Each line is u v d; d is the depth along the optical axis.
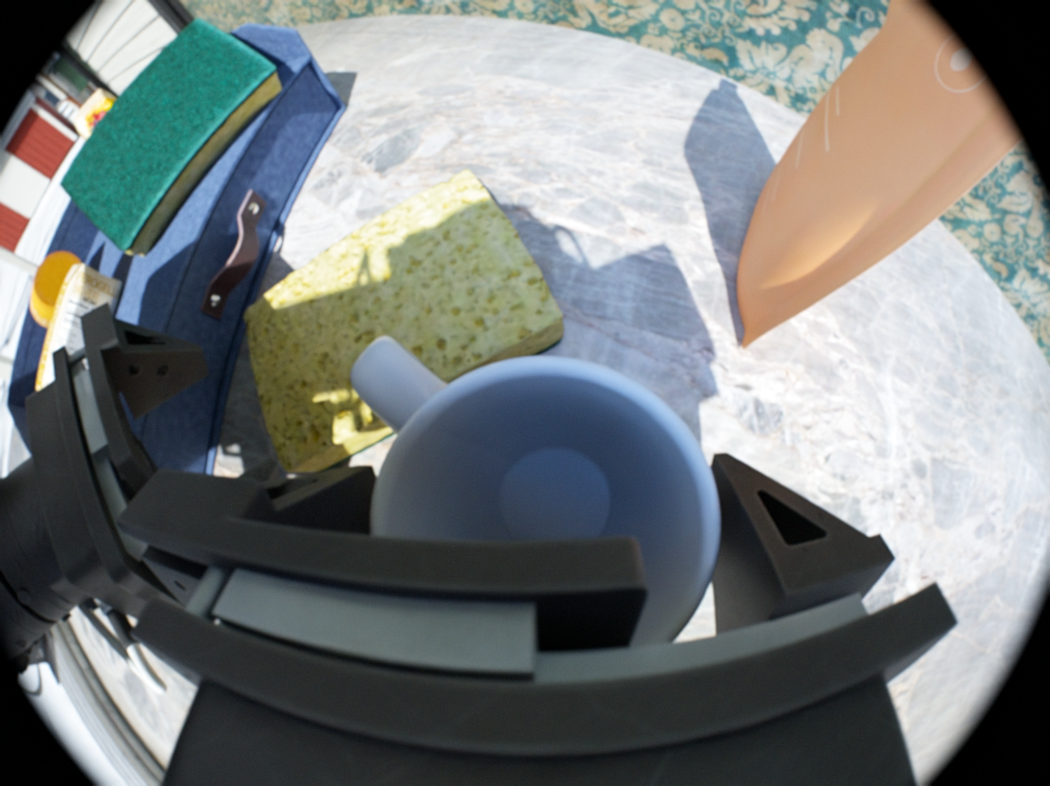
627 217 0.205
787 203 0.119
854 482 0.159
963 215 0.143
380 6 0.285
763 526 0.068
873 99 0.059
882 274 0.175
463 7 0.263
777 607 0.055
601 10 0.215
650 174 0.209
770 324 0.148
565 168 0.217
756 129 0.206
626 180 0.210
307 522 0.067
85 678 0.189
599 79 0.230
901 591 0.138
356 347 0.175
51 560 0.054
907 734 0.102
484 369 0.093
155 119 0.133
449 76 0.252
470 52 0.256
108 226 0.138
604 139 0.218
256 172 0.202
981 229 0.133
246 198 0.202
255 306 0.191
